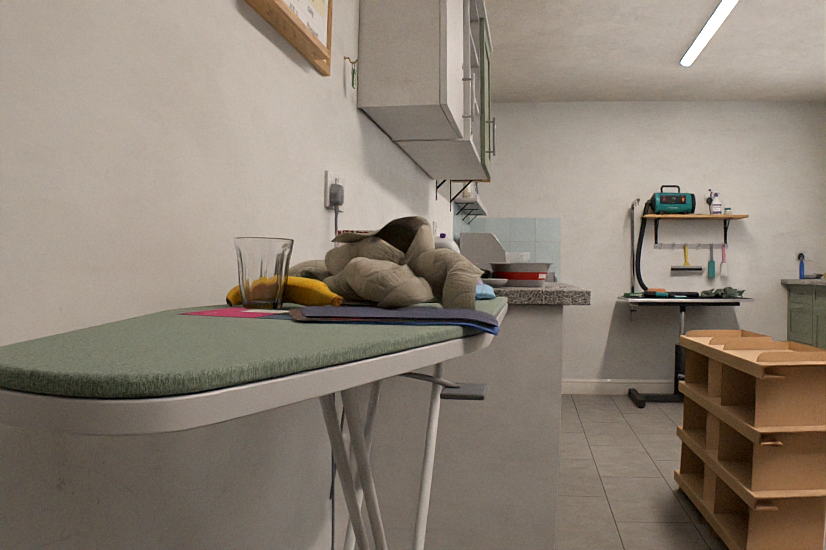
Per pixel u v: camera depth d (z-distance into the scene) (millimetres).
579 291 1655
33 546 587
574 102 5328
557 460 1648
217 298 1016
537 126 5378
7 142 577
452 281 884
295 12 1327
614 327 5115
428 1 1831
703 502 2286
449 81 1862
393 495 1730
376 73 1845
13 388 301
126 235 776
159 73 845
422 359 562
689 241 5041
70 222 672
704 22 3461
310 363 414
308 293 884
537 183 5341
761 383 1854
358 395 1774
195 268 947
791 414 1825
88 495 682
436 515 1701
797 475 1800
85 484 678
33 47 607
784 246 4869
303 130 1413
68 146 667
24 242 602
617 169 5211
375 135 2083
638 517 2401
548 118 5364
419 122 2025
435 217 3427
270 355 397
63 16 650
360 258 962
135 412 303
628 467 3083
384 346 502
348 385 454
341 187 1582
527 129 5394
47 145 634
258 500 1153
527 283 1954
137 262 799
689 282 5016
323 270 1097
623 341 5091
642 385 5013
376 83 1843
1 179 571
